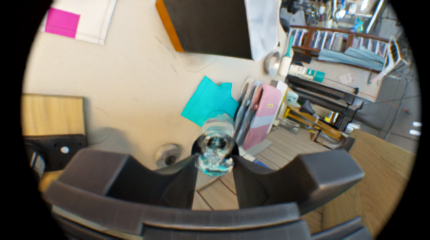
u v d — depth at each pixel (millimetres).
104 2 121
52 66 106
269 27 123
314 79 621
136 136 249
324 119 5105
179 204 62
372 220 128
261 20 109
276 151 787
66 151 135
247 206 70
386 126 1369
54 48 100
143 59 204
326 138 1786
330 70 1691
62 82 123
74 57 125
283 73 634
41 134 106
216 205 316
